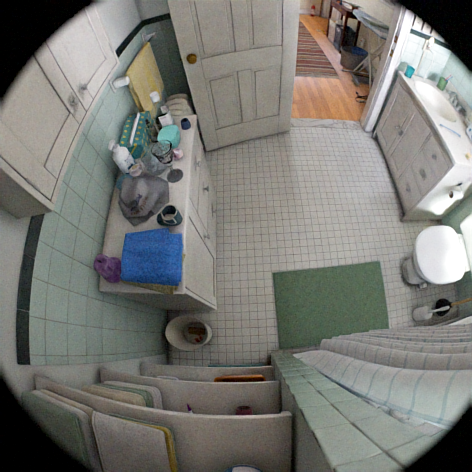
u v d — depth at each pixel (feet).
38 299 1.672
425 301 4.908
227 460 1.144
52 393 1.234
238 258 5.606
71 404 1.194
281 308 5.144
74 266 2.332
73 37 1.230
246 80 4.819
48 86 1.169
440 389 0.797
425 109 3.709
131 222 2.933
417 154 4.533
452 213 5.082
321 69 8.142
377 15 5.677
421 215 5.376
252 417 1.272
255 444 1.189
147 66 3.479
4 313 1.205
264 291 5.316
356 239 5.599
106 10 2.083
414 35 3.246
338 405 1.060
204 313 5.211
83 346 2.246
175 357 4.883
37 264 1.721
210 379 3.487
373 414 0.807
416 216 5.434
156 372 3.541
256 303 5.234
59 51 1.120
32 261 1.645
